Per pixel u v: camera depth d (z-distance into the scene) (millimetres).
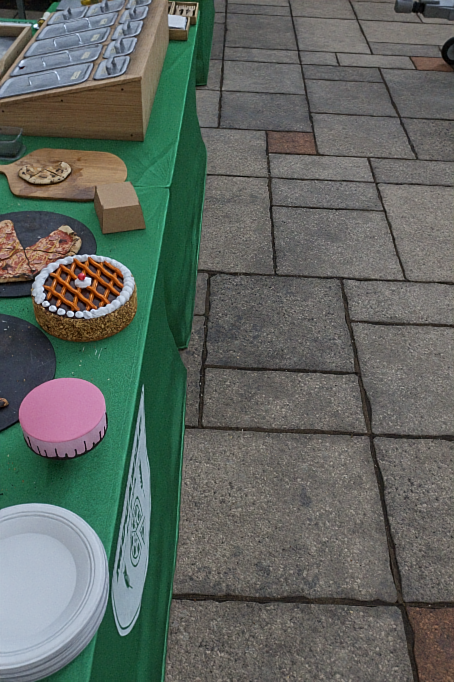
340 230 3134
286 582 1787
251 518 1931
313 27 5478
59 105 2047
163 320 1968
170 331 2204
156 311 1670
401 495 2015
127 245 1681
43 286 1423
